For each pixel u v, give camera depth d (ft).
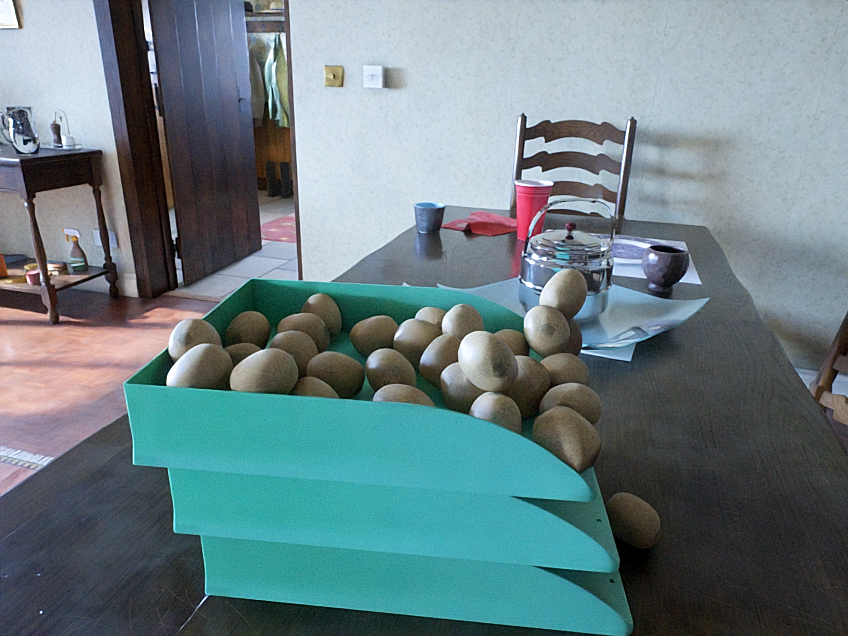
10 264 10.803
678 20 6.881
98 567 1.651
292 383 1.415
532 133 7.412
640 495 1.996
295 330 1.865
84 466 2.077
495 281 4.149
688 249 5.106
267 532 1.482
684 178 7.416
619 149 7.549
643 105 7.293
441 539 1.443
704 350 3.124
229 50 11.988
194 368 1.390
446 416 1.323
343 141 8.737
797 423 2.454
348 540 1.465
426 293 2.093
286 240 15.051
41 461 6.229
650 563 1.710
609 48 7.207
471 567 1.470
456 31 7.714
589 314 3.246
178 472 1.456
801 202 7.089
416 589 1.513
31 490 1.951
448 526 1.432
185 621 1.493
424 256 4.712
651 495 1.997
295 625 1.489
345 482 1.416
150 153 10.371
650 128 7.353
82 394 7.568
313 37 8.361
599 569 1.414
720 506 1.952
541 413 1.527
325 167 8.972
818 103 6.710
